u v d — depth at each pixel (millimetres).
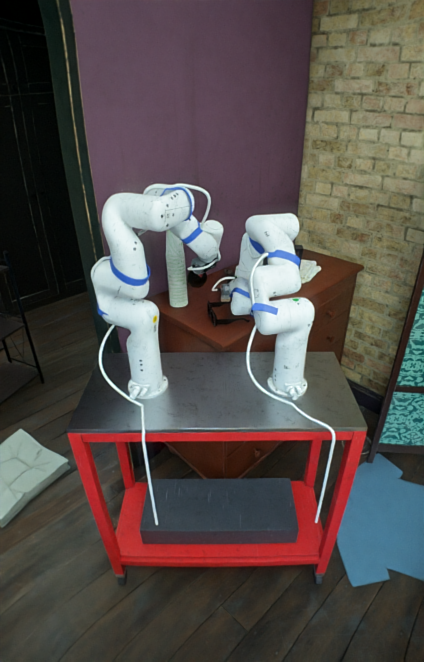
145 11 1254
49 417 2416
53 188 3374
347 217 2127
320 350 2078
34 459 2028
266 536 1477
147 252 1640
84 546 1692
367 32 1692
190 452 1939
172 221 978
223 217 1898
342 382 1260
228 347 1406
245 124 1786
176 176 1611
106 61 1232
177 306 1635
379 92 1765
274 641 1364
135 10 1229
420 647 1363
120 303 1090
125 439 1104
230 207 1909
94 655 1332
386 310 2162
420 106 1660
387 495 1921
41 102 3020
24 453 2056
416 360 1753
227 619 1433
